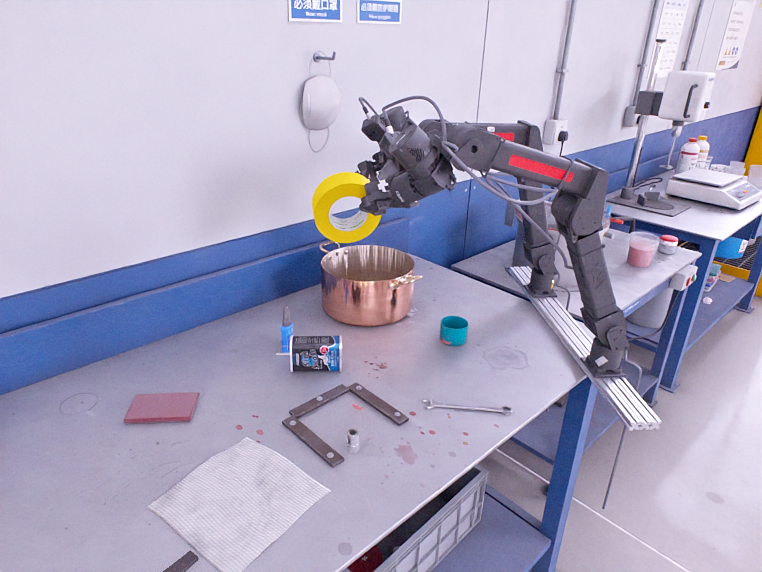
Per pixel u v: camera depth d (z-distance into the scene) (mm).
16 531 782
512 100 1961
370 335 1300
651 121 2874
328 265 1446
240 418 1016
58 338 1102
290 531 792
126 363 1171
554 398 1093
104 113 1055
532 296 1457
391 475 895
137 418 993
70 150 1036
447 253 1990
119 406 1040
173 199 1207
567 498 1479
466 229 2025
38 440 952
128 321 1193
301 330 1314
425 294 1508
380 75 1500
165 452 932
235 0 1159
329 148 1460
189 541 771
